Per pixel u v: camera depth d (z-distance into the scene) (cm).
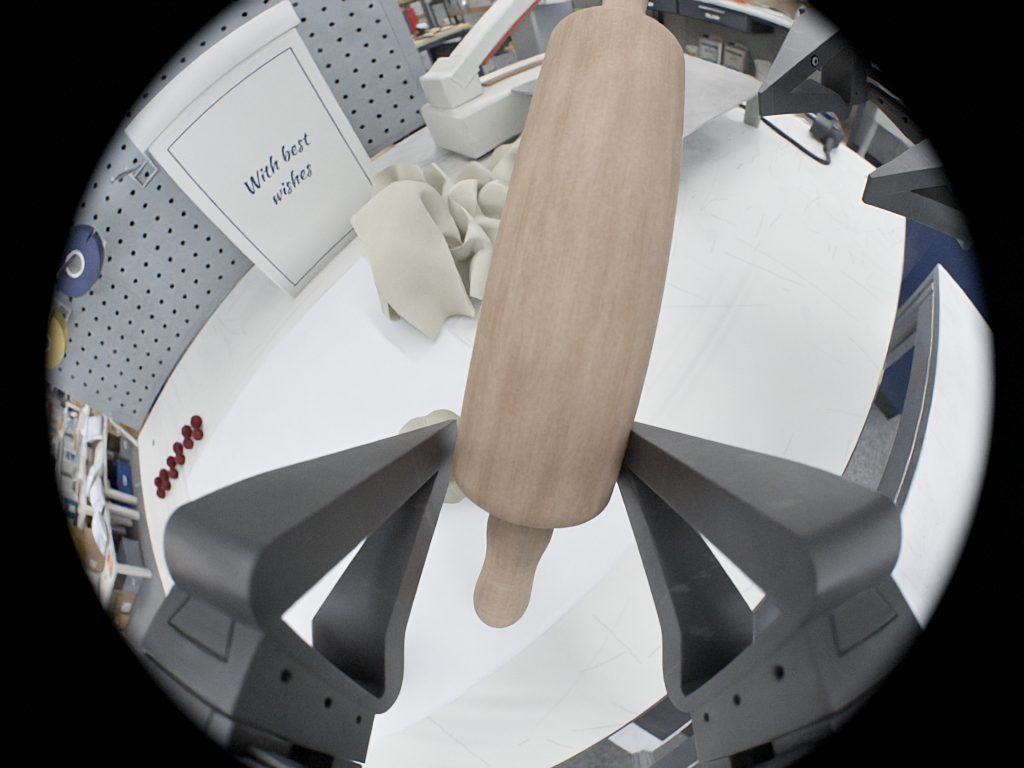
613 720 12.0
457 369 21.9
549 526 7.3
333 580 17.9
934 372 14.6
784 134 26.0
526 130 7.1
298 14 15.9
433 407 21.2
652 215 6.5
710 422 17.7
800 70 5.6
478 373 7.6
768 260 20.7
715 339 19.4
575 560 16.4
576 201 6.2
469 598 16.5
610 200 6.2
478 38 21.6
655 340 20.2
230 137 14.8
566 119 6.1
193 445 25.2
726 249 21.7
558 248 6.4
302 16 16.4
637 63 5.6
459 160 31.8
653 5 126.7
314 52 21.1
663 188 6.5
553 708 13.0
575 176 6.2
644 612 14.5
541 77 6.8
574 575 16.1
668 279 21.6
